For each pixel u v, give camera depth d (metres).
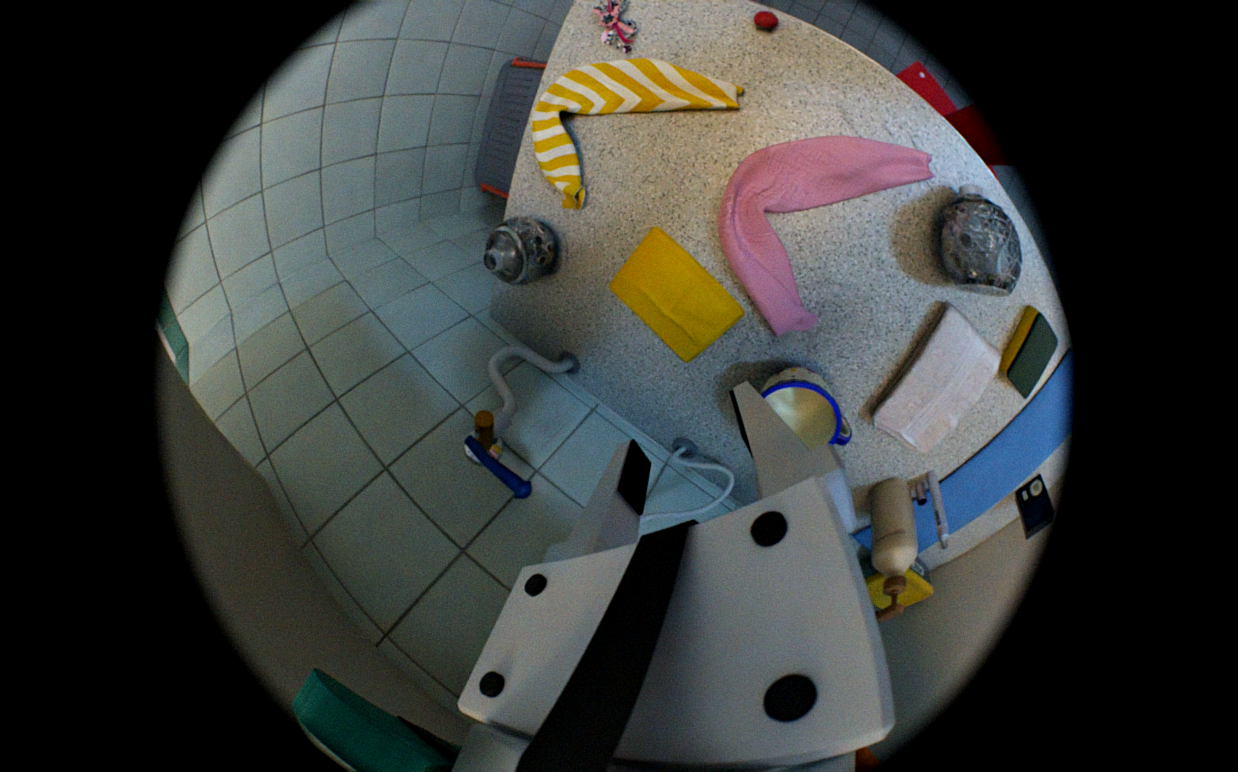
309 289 0.444
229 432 0.220
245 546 0.099
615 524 0.099
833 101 0.159
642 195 0.322
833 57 0.125
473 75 0.494
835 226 0.235
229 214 0.197
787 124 0.201
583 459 0.465
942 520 0.214
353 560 0.248
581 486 0.435
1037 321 0.092
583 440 0.486
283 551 0.165
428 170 0.636
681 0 0.147
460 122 0.595
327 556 0.232
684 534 0.052
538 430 0.469
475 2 0.284
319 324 0.412
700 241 0.322
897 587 0.211
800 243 0.265
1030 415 0.134
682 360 0.419
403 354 0.458
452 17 0.290
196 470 0.072
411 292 0.550
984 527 0.229
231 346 0.281
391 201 0.603
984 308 0.160
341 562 0.238
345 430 0.339
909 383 0.241
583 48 0.229
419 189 0.656
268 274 0.379
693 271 0.335
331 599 0.196
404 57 0.308
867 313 0.259
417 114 0.471
